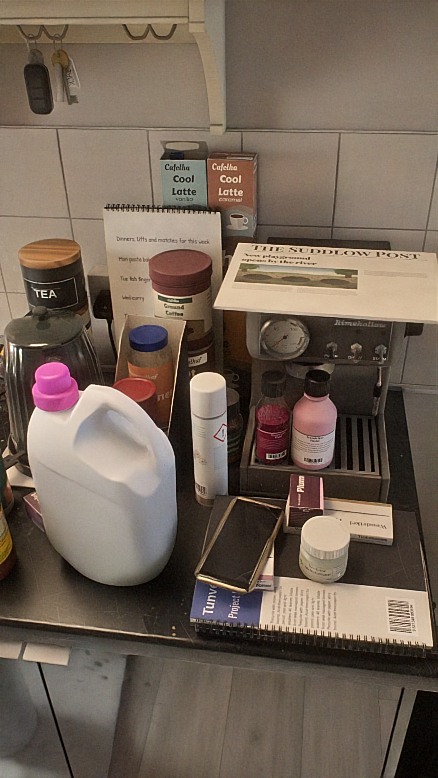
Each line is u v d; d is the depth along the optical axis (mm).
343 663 805
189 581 907
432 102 994
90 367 1031
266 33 975
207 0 825
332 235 1127
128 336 1073
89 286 1204
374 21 946
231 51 996
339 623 805
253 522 904
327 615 814
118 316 1186
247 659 826
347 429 1122
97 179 1132
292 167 1072
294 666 819
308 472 989
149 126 1076
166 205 1073
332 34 963
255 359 1079
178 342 1061
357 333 913
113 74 1039
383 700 867
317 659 809
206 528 988
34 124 1102
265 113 1038
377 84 992
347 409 1107
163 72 1026
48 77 932
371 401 1091
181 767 1051
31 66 923
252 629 800
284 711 916
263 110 1036
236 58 1000
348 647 813
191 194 1059
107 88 1052
